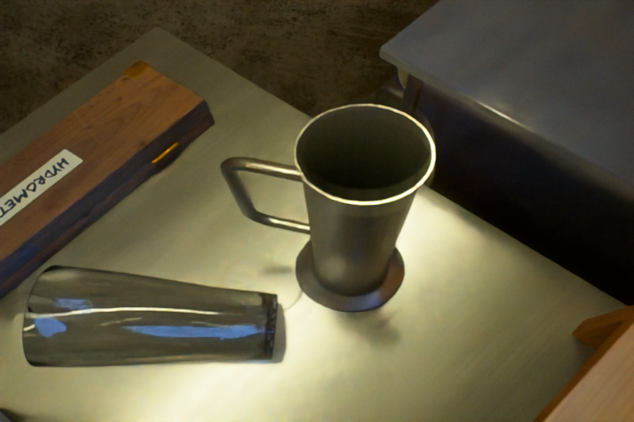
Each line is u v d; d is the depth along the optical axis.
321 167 0.324
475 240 0.514
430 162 0.261
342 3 1.729
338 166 0.336
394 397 0.467
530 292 0.495
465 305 0.493
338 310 0.492
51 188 0.490
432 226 0.520
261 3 1.737
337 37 1.683
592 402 0.318
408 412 0.462
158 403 0.470
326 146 0.302
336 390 0.470
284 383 0.473
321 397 0.468
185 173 0.547
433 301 0.495
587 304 0.490
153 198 0.538
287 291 0.502
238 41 1.688
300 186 0.538
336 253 0.360
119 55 0.600
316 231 0.340
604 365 0.325
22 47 1.701
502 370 0.472
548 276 0.500
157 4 1.747
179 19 1.724
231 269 0.510
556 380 0.468
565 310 0.489
